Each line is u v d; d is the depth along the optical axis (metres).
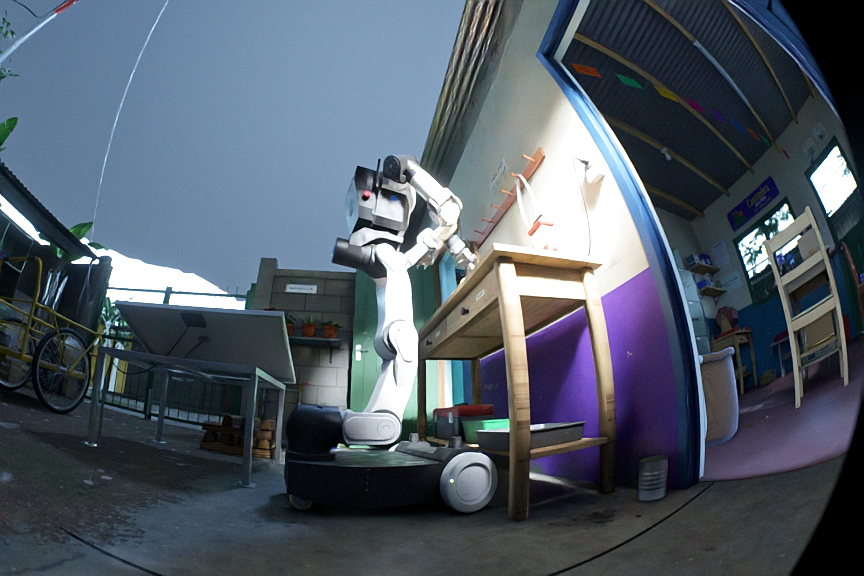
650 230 0.733
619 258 0.882
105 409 2.883
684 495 0.394
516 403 0.781
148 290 3.545
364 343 3.209
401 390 1.121
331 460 0.940
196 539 0.490
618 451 0.762
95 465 0.773
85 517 0.387
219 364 1.227
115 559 0.295
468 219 2.467
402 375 1.123
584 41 1.355
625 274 0.852
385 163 1.270
